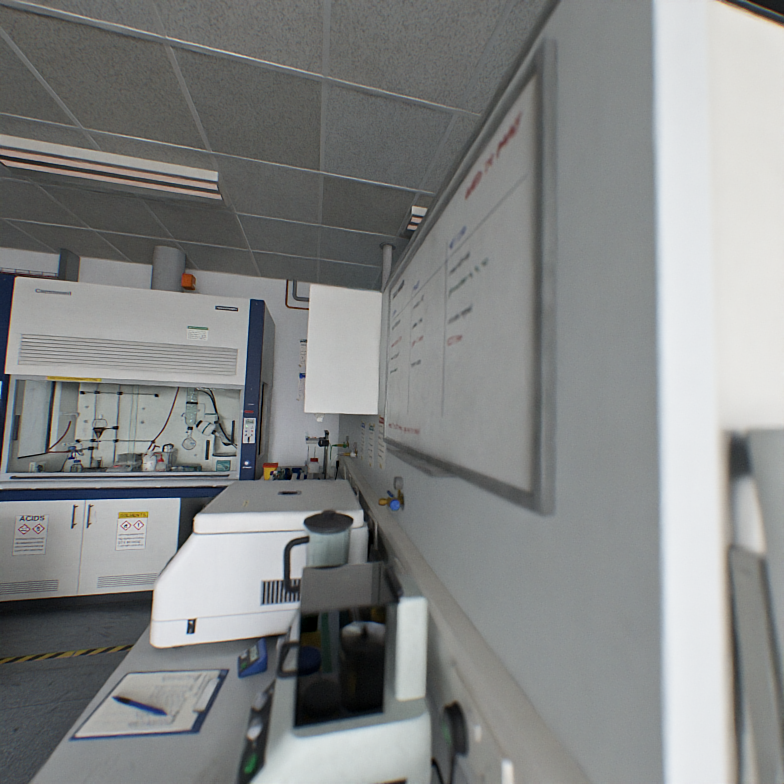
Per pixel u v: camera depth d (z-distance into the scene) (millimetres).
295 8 1199
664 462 284
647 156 310
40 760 1452
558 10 442
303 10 1204
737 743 309
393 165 1948
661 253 295
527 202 467
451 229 737
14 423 2442
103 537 2560
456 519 673
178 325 2697
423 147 1808
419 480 911
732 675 312
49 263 3269
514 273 490
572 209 400
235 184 2161
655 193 301
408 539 966
